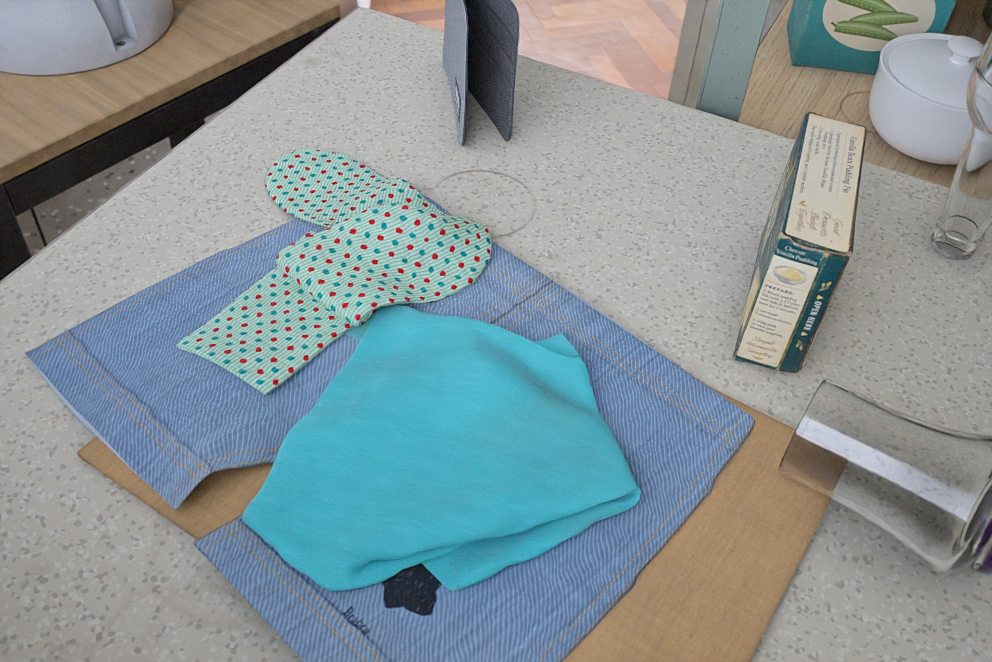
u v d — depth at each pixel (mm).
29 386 470
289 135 625
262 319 493
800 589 416
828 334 524
